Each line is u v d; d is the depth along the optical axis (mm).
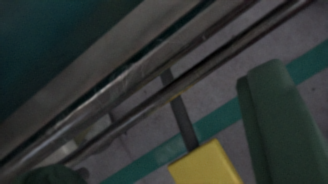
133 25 403
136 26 402
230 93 938
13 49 348
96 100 380
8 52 350
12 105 427
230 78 934
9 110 436
